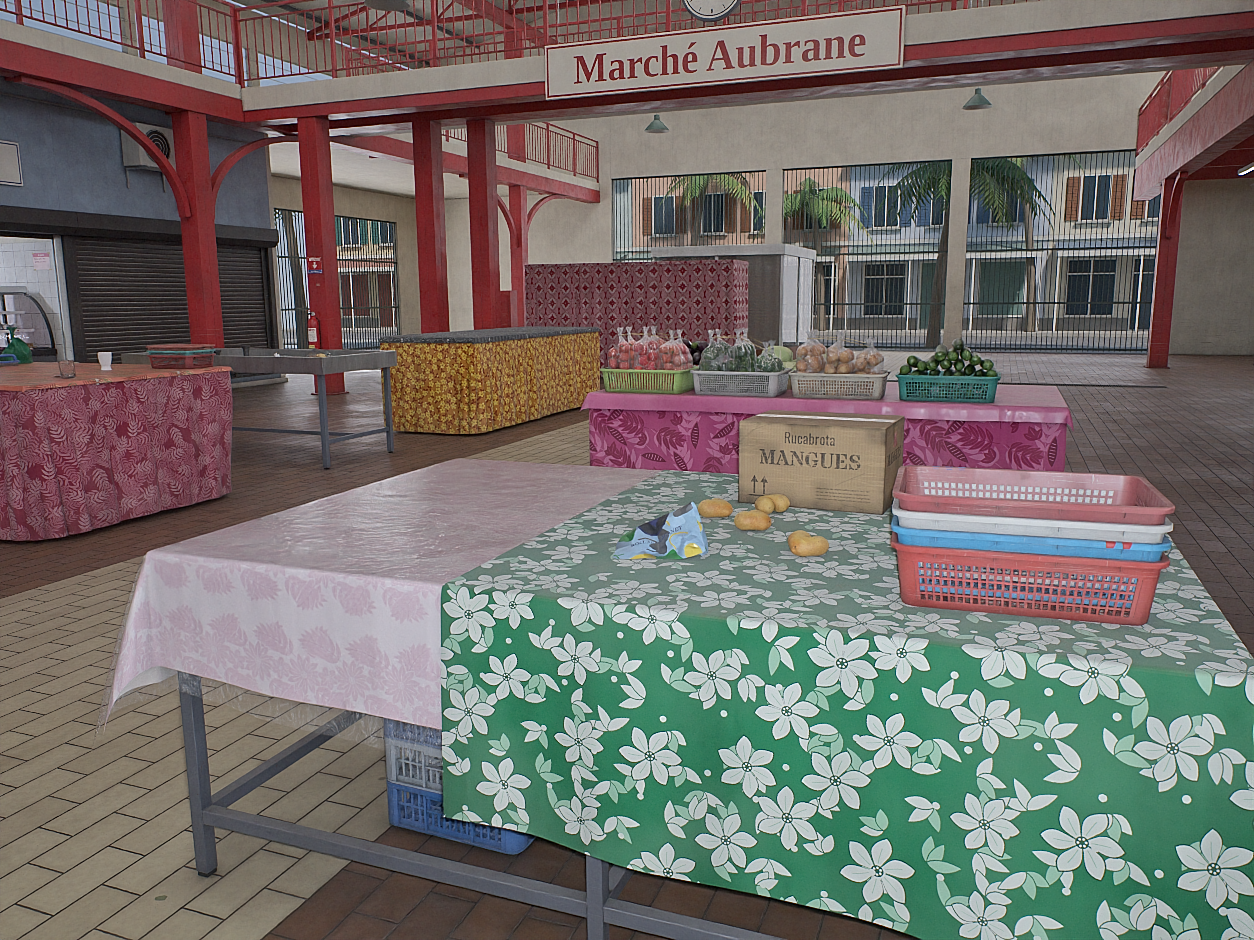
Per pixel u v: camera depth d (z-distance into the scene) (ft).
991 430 13.351
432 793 7.849
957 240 72.824
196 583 6.802
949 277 73.466
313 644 6.497
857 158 74.462
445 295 45.947
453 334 32.667
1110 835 4.723
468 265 88.347
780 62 34.735
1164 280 55.650
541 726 5.869
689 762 5.534
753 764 5.389
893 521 5.585
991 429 13.349
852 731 5.145
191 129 41.310
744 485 8.298
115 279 42.333
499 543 7.067
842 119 74.388
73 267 40.091
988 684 4.875
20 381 17.901
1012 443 13.305
